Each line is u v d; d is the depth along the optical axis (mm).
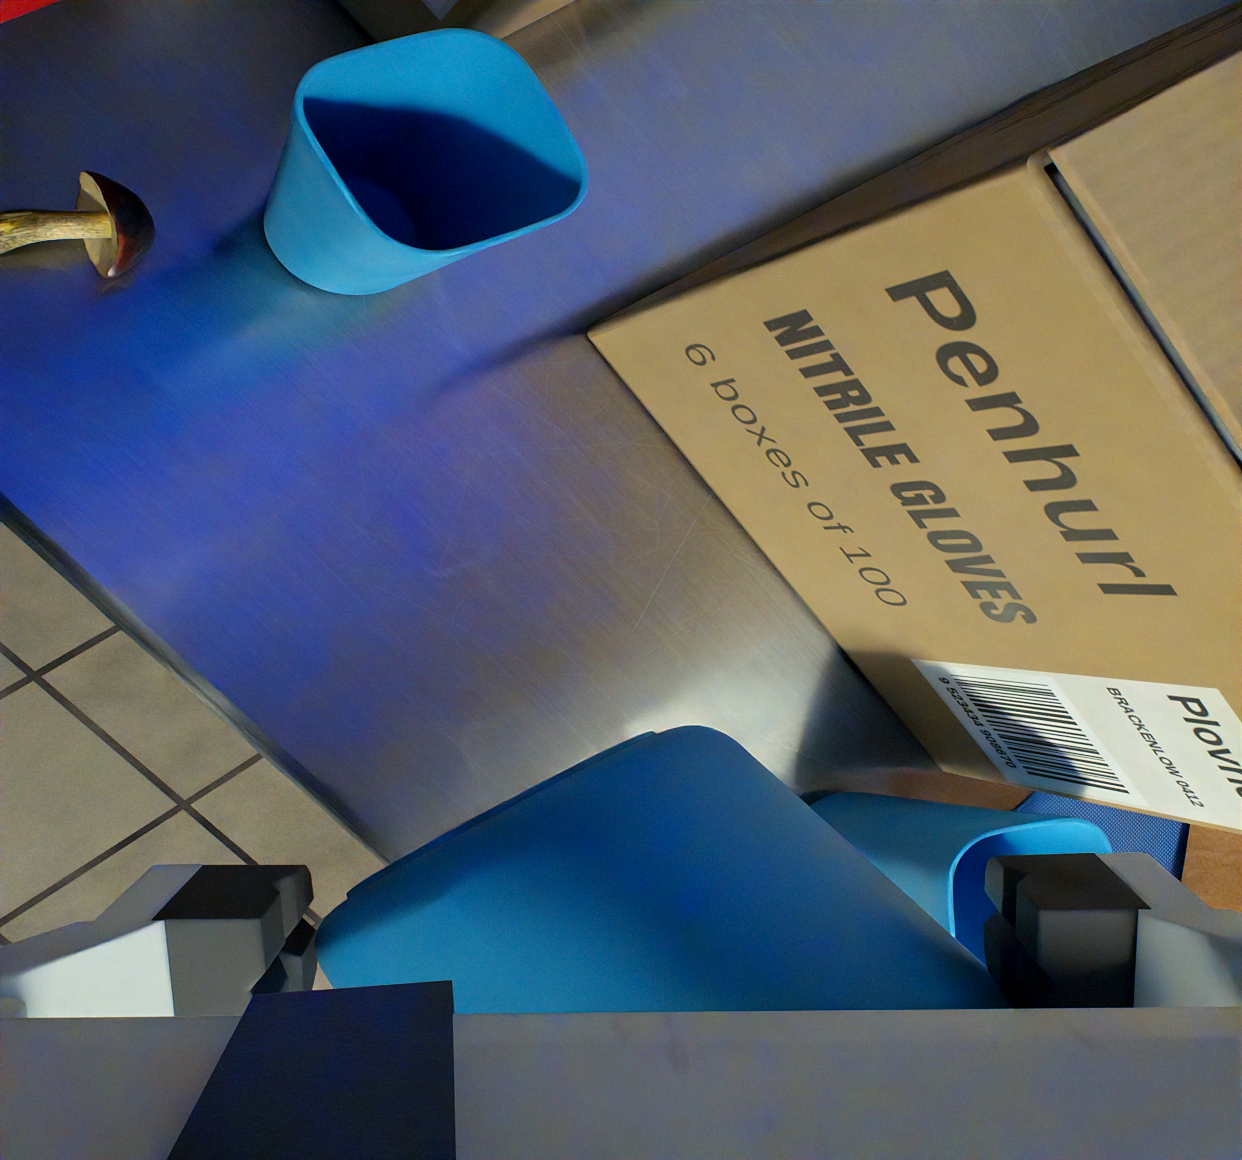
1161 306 258
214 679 389
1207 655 330
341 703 405
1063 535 335
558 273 437
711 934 110
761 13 471
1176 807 397
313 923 1281
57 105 372
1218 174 260
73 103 373
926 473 358
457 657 421
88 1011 108
